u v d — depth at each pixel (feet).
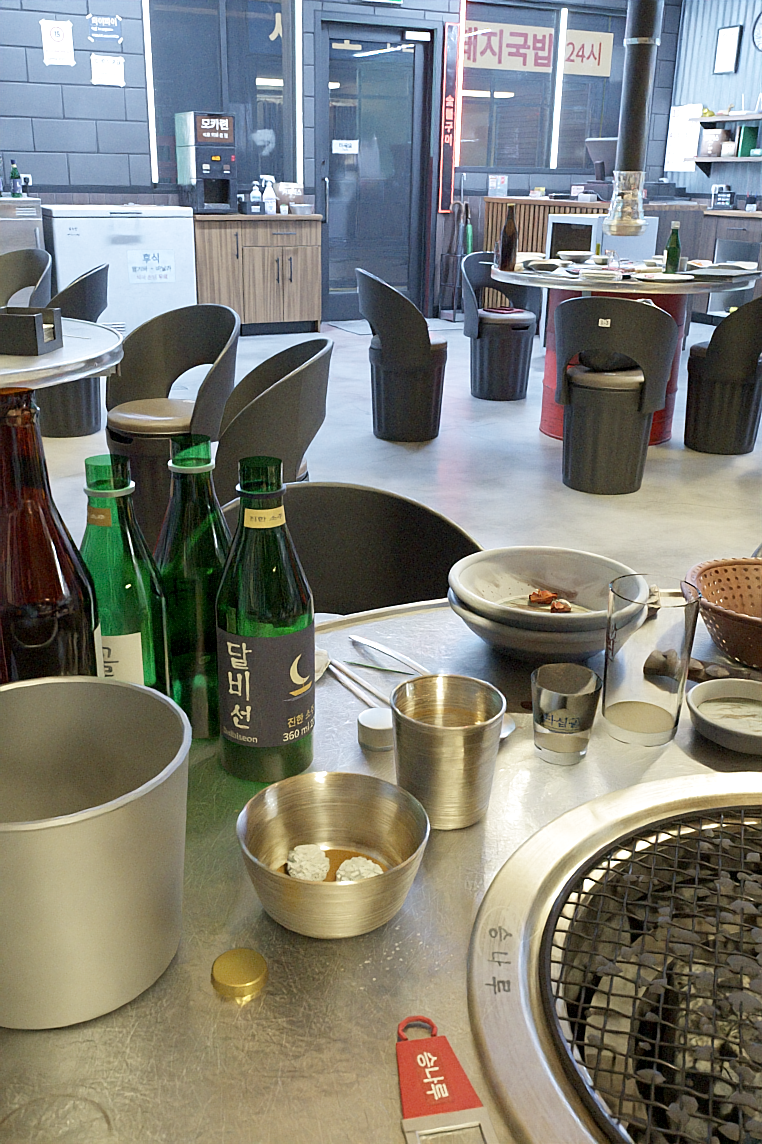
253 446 7.739
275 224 23.230
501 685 2.733
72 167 22.295
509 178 27.017
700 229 22.111
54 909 1.513
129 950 1.621
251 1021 1.641
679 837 2.094
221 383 9.603
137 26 21.971
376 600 4.596
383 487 12.615
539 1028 1.639
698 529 11.302
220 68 23.193
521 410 16.863
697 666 2.732
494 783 2.293
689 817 2.160
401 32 24.877
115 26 21.778
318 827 2.010
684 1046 1.587
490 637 2.789
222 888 1.943
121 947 1.606
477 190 26.717
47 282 16.238
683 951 1.787
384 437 14.838
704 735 2.458
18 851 1.457
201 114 21.786
